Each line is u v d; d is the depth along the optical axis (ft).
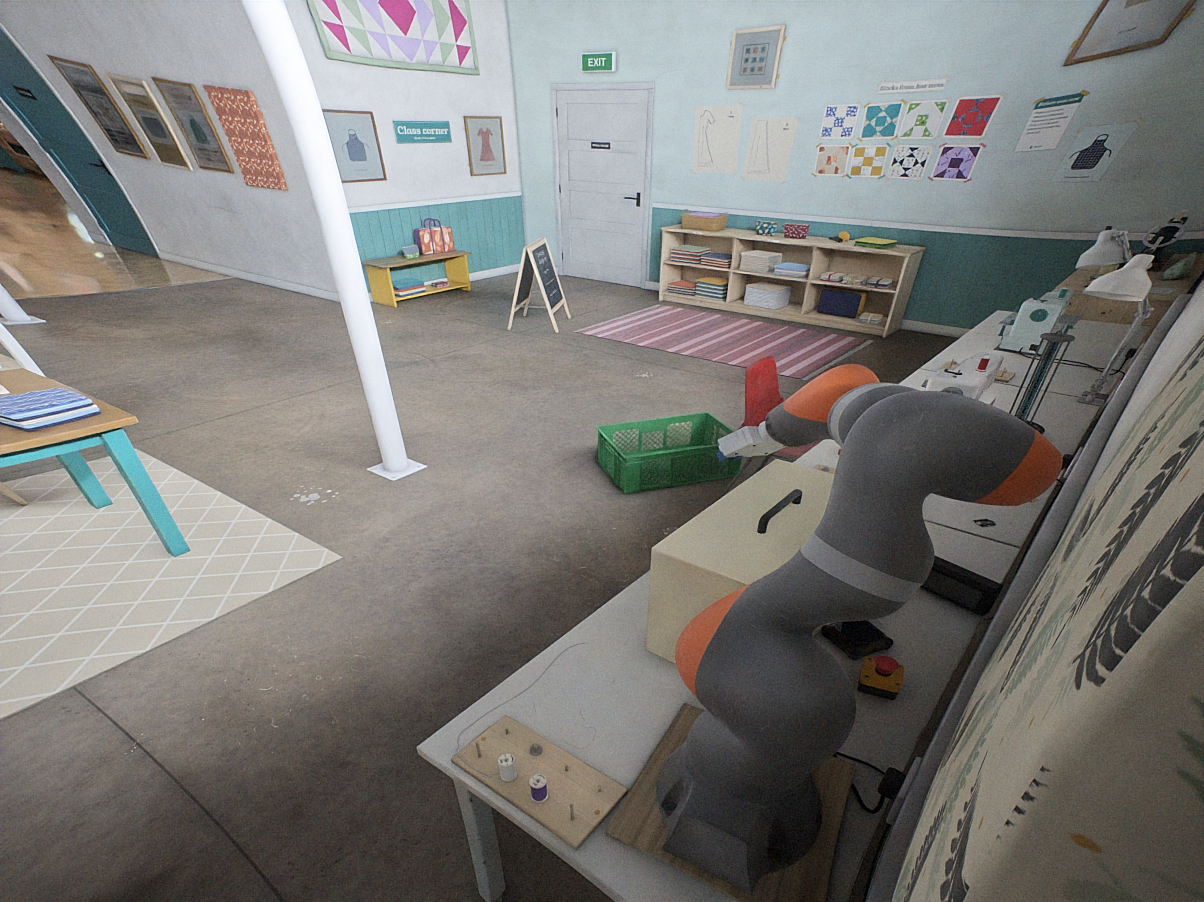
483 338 17.650
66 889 5.477
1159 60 14.050
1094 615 0.675
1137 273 6.658
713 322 19.133
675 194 20.445
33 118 25.147
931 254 17.283
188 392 14.065
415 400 13.804
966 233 16.602
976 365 7.344
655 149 20.067
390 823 5.626
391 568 8.710
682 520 9.787
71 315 18.847
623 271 23.000
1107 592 0.673
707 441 11.812
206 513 9.841
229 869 5.411
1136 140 14.478
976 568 5.323
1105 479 1.563
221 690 6.880
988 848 0.708
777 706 2.542
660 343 17.360
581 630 4.640
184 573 8.570
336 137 18.131
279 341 17.223
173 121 20.700
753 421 9.277
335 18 17.282
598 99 20.301
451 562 8.832
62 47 21.605
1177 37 13.907
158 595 8.186
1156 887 0.612
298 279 21.529
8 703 6.874
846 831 3.383
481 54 20.498
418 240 20.868
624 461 10.126
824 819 3.397
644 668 4.330
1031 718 0.731
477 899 5.139
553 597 8.205
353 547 9.124
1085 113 14.653
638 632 4.627
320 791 5.883
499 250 23.983
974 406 2.371
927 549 2.514
